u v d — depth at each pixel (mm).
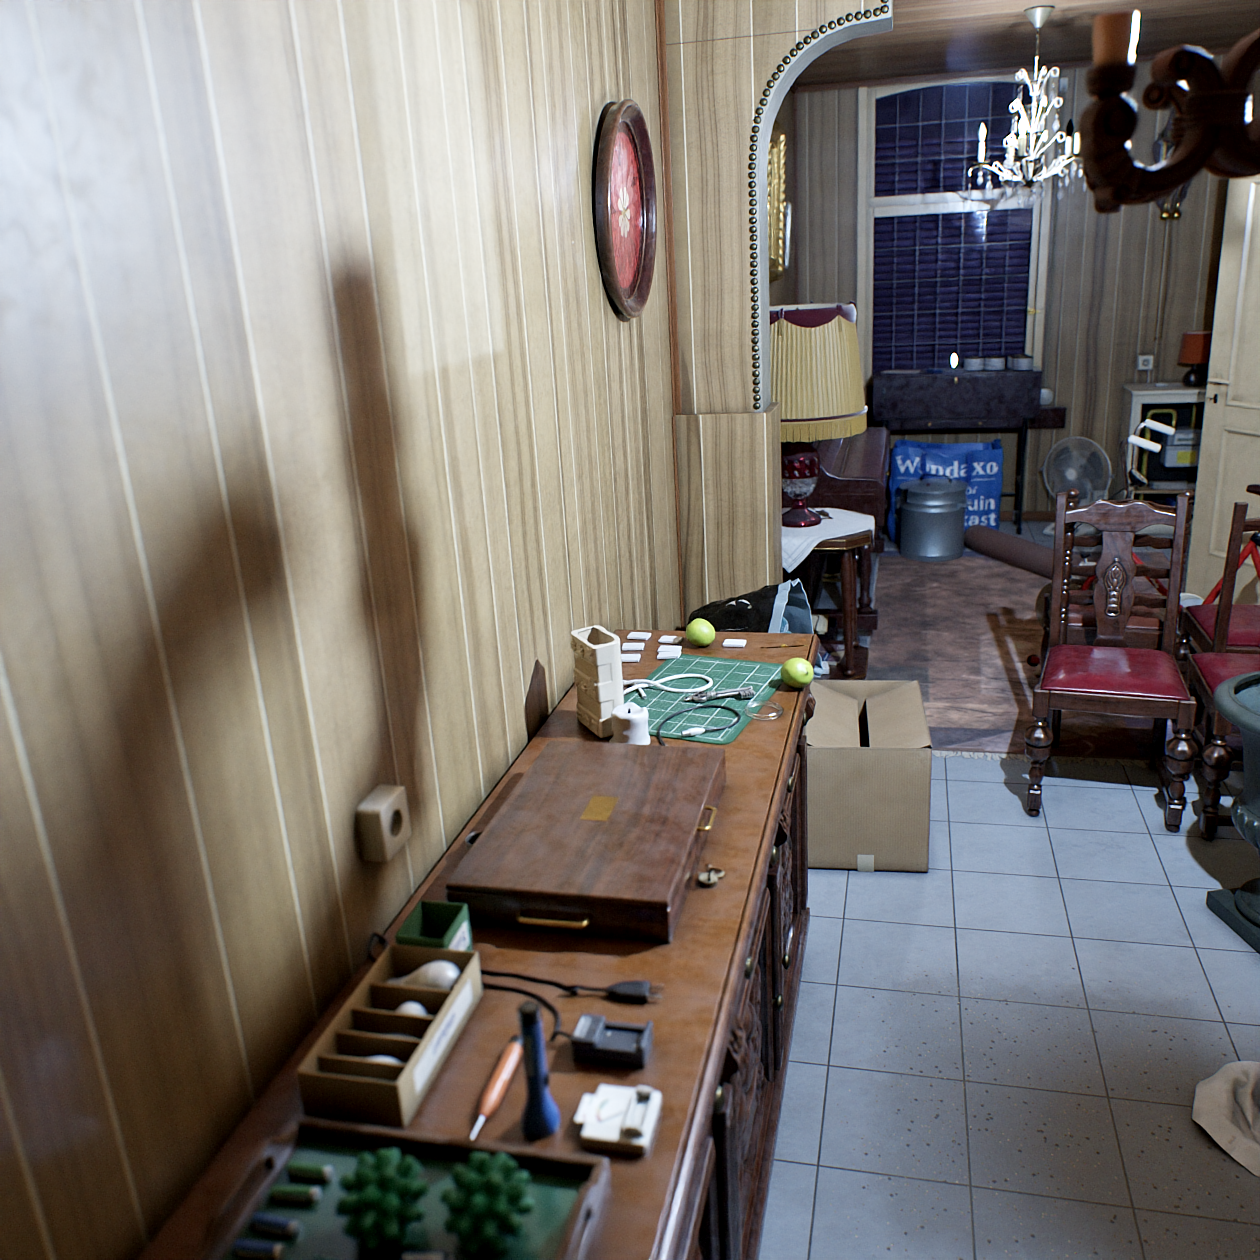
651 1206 1122
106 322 1046
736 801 1931
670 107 3295
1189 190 6491
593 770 1925
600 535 2748
